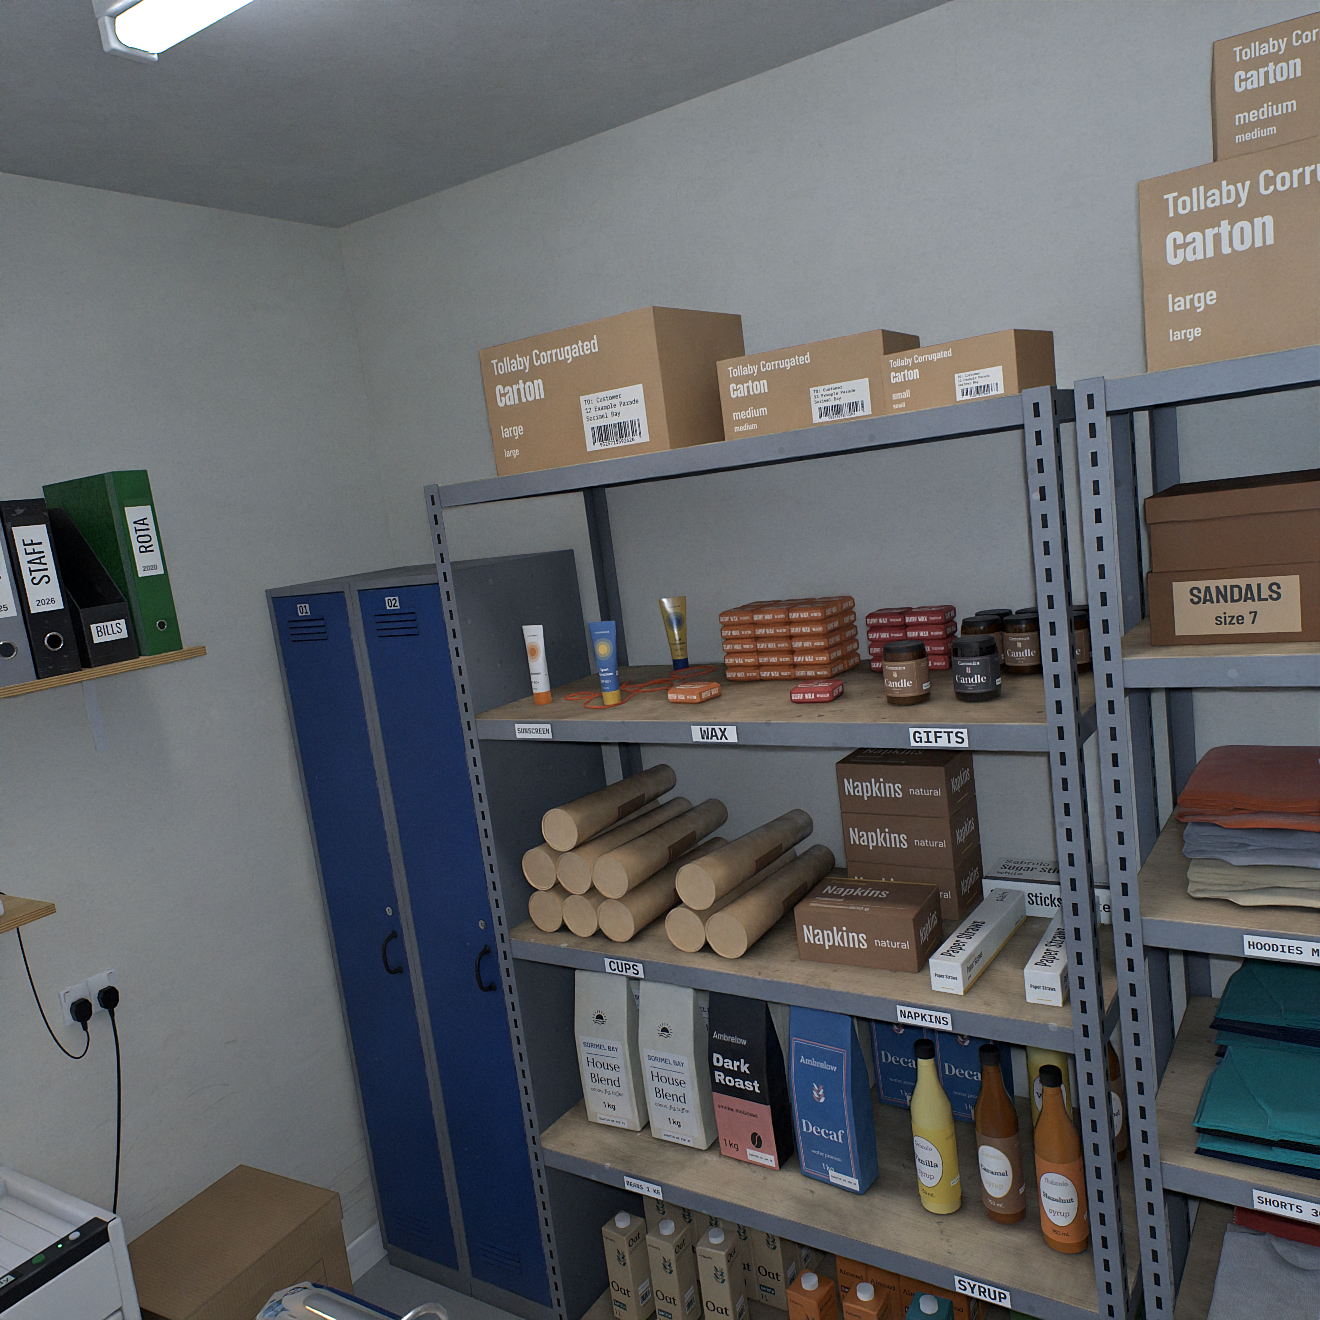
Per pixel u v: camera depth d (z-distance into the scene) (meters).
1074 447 2.041
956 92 2.034
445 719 2.414
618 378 2.017
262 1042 2.694
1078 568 2.078
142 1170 2.441
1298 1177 1.568
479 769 2.245
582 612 2.747
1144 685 1.514
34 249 2.296
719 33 2.007
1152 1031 2.176
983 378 1.683
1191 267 1.488
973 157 2.039
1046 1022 1.691
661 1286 2.431
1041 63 1.950
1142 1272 1.682
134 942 2.433
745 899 2.105
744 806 2.596
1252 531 1.481
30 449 2.276
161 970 2.483
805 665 2.179
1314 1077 1.673
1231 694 1.979
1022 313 2.045
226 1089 2.612
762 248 2.298
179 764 2.528
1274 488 1.455
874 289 2.186
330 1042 2.860
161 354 2.518
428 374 2.870
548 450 2.146
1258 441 1.881
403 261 2.841
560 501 2.716
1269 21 1.766
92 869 2.360
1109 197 1.932
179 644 2.232
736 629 2.238
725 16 1.939
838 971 1.949
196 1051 2.550
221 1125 2.600
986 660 1.771
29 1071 2.249
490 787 2.431
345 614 2.524
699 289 2.395
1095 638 1.534
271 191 2.568
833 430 1.686
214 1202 2.424
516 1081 2.517
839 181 2.183
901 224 2.133
